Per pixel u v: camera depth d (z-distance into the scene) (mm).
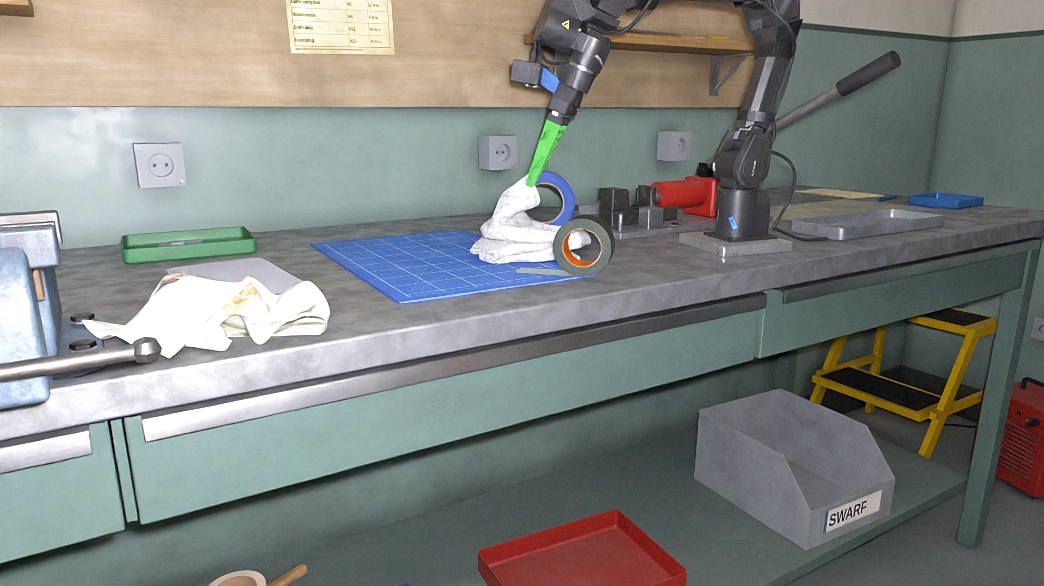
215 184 1319
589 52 1050
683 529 1627
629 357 1021
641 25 1730
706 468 1803
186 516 1430
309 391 745
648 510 1704
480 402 898
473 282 961
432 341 792
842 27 2164
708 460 1792
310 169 1406
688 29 1812
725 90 1930
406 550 1549
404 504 1704
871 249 1214
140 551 1397
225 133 1309
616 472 1882
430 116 1516
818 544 1566
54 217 598
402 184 1517
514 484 1822
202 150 1294
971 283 1518
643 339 1028
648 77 1778
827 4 2105
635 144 1834
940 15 2421
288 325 778
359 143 1447
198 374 665
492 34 1525
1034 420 2034
